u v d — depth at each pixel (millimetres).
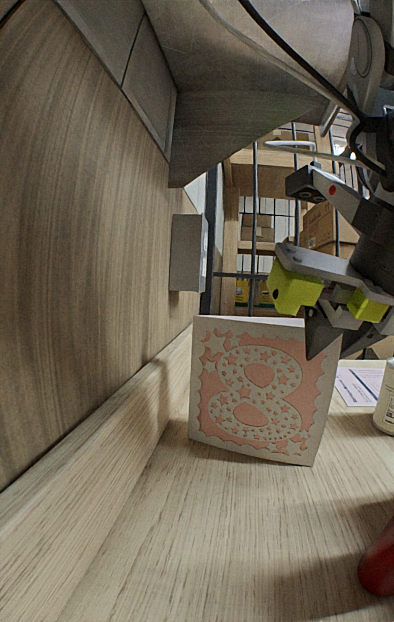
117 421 159
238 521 153
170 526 147
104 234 177
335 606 59
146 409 220
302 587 83
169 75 258
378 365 543
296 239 657
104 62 124
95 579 87
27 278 105
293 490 185
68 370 143
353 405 344
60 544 78
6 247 89
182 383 391
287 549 119
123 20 118
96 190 157
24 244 101
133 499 172
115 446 154
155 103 233
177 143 305
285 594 80
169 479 203
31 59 64
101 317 183
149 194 259
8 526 53
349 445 244
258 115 285
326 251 858
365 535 114
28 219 100
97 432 134
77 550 89
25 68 64
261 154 1160
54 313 128
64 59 85
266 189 1712
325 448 246
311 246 1040
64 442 118
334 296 146
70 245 138
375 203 122
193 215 355
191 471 217
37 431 110
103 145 153
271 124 284
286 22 141
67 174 123
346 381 449
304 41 164
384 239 121
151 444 237
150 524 147
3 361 91
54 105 95
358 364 560
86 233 153
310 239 1056
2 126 69
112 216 185
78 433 129
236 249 1569
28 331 108
